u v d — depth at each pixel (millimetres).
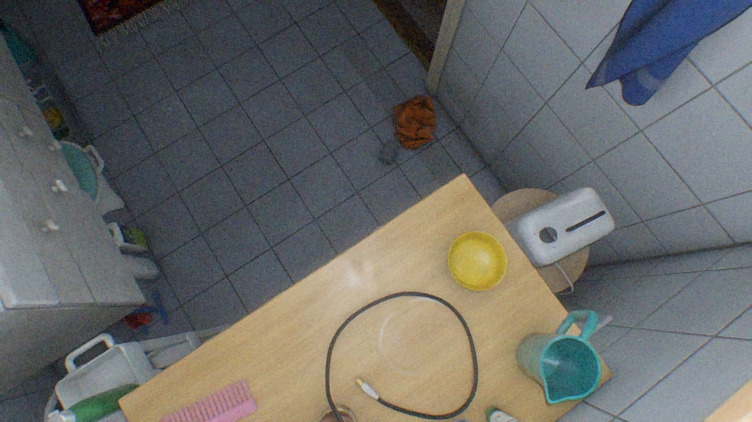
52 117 1692
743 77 658
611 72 771
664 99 808
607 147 1024
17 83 1277
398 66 1784
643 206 1030
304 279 727
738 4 531
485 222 751
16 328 825
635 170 985
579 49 925
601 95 946
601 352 803
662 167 908
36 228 920
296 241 1616
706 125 761
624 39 770
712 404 496
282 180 1670
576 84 995
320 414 679
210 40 1810
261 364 696
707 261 871
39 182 1040
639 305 888
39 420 1327
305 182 1669
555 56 1003
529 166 1404
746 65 644
